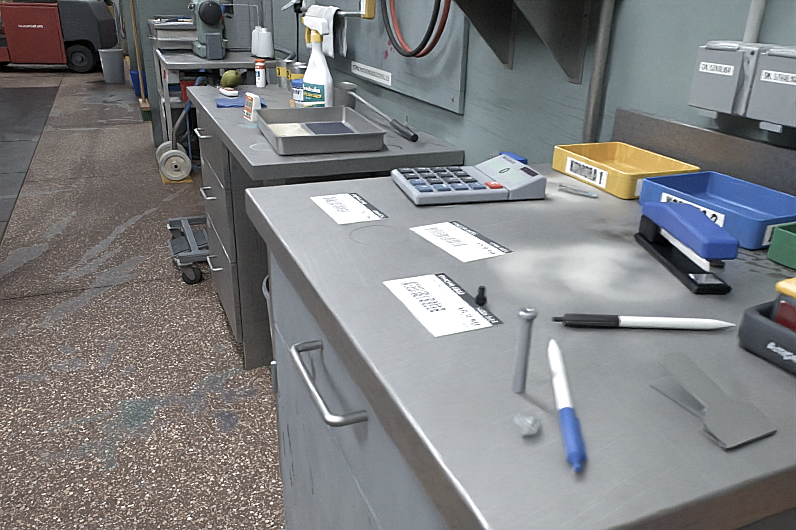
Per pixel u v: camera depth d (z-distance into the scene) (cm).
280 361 89.2
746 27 79.3
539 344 48.0
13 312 251.1
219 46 252.4
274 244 69.7
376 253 63.7
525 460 36.0
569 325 50.6
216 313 255.1
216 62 246.9
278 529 154.3
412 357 45.8
